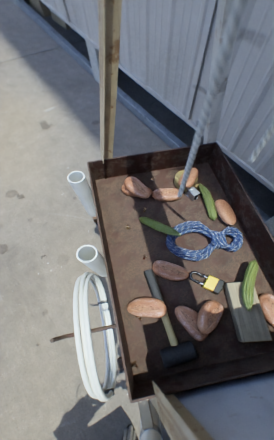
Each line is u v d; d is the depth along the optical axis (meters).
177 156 0.938
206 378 0.555
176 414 0.356
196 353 0.623
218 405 0.460
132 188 0.874
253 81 0.968
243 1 0.196
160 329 0.698
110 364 0.854
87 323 0.599
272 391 0.475
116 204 0.921
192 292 0.750
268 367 0.548
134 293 0.752
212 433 0.376
